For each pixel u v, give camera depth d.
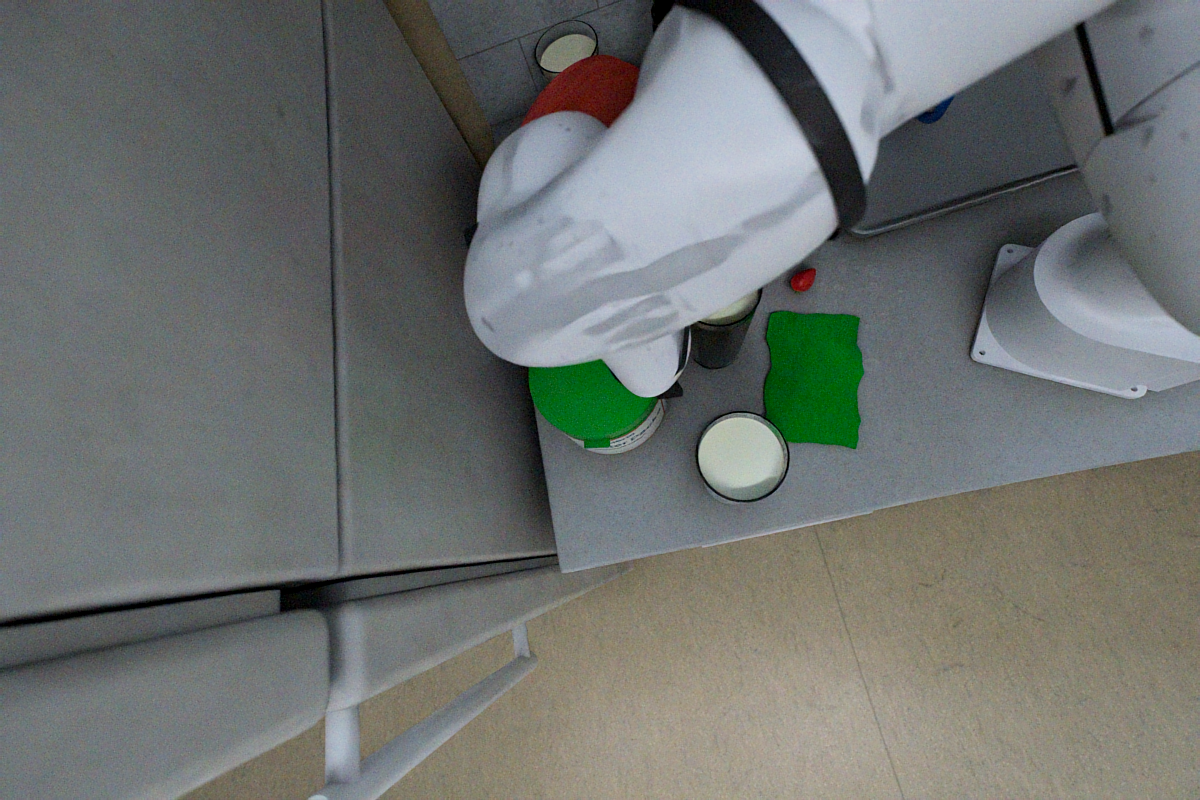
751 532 0.478
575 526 0.514
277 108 0.291
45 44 0.179
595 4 0.565
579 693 1.288
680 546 0.488
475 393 0.491
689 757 1.200
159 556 0.169
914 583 1.205
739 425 0.391
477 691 0.428
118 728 0.149
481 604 0.393
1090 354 0.412
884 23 0.139
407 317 0.387
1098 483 1.188
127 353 0.175
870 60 0.145
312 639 0.222
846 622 1.211
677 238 0.152
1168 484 1.164
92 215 0.177
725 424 0.394
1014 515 1.202
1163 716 1.062
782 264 0.162
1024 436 0.454
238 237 0.237
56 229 0.165
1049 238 0.424
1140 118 0.164
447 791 1.288
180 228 0.208
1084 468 0.439
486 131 0.705
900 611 1.195
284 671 0.205
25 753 0.131
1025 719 1.098
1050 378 0.459
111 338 0.172
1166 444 0.432
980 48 0.143
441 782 1.297
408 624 0.294
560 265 0.171
